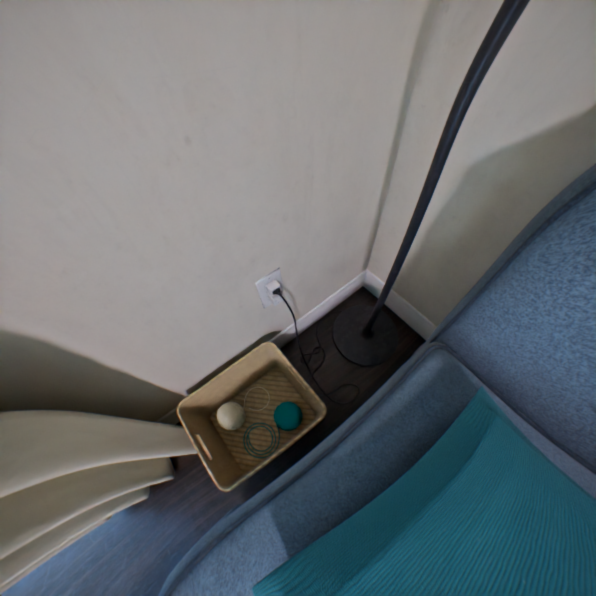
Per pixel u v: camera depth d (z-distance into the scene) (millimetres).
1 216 180
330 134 369
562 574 161
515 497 185
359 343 837
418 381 360
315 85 286
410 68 362
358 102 351
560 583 159
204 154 268
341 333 867
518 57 292
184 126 228
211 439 616
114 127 188
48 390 321
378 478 277
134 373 445
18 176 172
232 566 234
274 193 389
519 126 319
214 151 274
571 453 289
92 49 157
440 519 182
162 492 598
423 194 364
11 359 258
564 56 273
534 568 162
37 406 326
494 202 410
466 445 229
